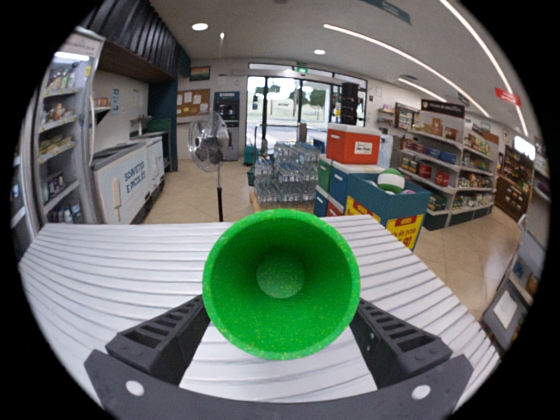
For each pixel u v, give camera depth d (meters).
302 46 3.705
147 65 1.990
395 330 0.073
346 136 1.697
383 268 0.429
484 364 0.099
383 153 4.436
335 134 1.827
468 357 0.158
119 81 2.069
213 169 4.425
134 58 1.533
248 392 0.186
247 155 4.576
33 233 0.369
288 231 0.141
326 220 0.636
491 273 1.343
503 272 1.262
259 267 0.204
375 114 6.163
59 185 0.744
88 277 0.303
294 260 0.205
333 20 2.200
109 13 0.469
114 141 2.345
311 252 0.162
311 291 0.171
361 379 0.207
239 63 4.771
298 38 3.219
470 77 2.168
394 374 0.050
